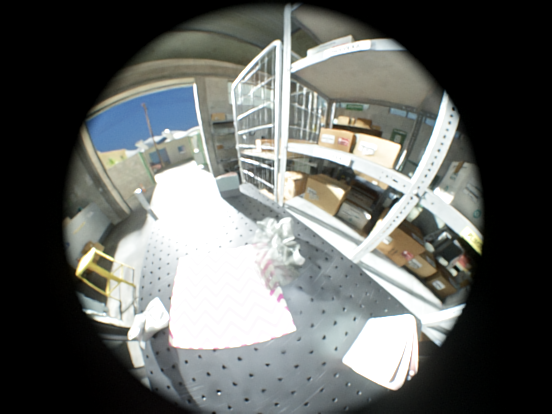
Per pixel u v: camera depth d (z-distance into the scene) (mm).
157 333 100
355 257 391
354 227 598
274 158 665
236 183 621
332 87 306
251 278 290
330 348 128
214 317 188
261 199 639
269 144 901
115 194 1070
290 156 722
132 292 459
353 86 234
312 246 385
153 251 309
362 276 268
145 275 220
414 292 199
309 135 3008
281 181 641
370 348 76
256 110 2496
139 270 687
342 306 209
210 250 360
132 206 1935
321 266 319
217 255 343
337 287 257
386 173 196
